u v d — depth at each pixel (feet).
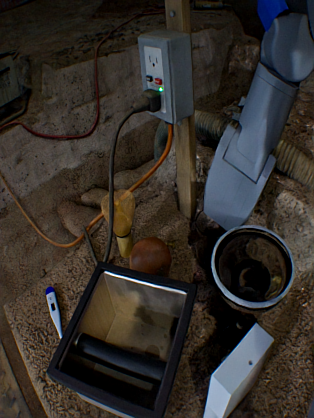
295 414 1.020
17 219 4.021
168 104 1.431
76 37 5.372
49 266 4.286
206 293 1.593
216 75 5.487
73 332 1.145
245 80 5.756
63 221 4.350
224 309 1.503
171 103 1.411
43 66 3.888
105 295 1.407
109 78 4.235
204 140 2.103
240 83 5.771
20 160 3.825
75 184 4.467
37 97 4.173
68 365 1.101
